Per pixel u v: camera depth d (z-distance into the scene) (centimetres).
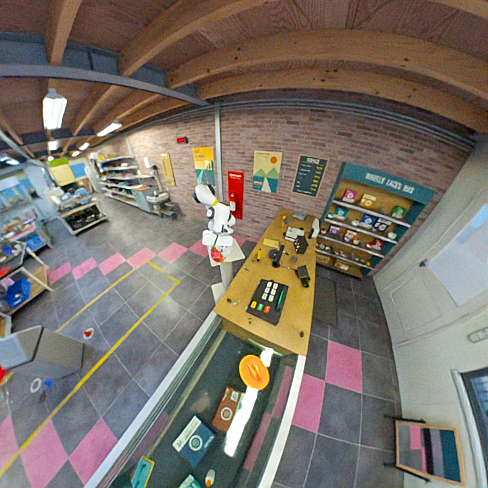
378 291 190.9
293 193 210.4
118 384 84.1
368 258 204.6
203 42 64.7
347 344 130.9
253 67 101.7
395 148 109.0
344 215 182.1
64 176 251.7
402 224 131.3
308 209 214.0
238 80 123.0
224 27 51.1
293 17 39.5
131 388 84.8
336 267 226.8
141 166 350.2
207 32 54.8
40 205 304.7
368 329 142.8
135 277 196.1
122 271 202.2
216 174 255.2
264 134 174.9
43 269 153.2
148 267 216.8
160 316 152.0
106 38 37.7
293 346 65.6
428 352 72.6
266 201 242.8
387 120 95.8
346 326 149.8
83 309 135.2
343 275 225.6
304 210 218.7
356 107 106.6
